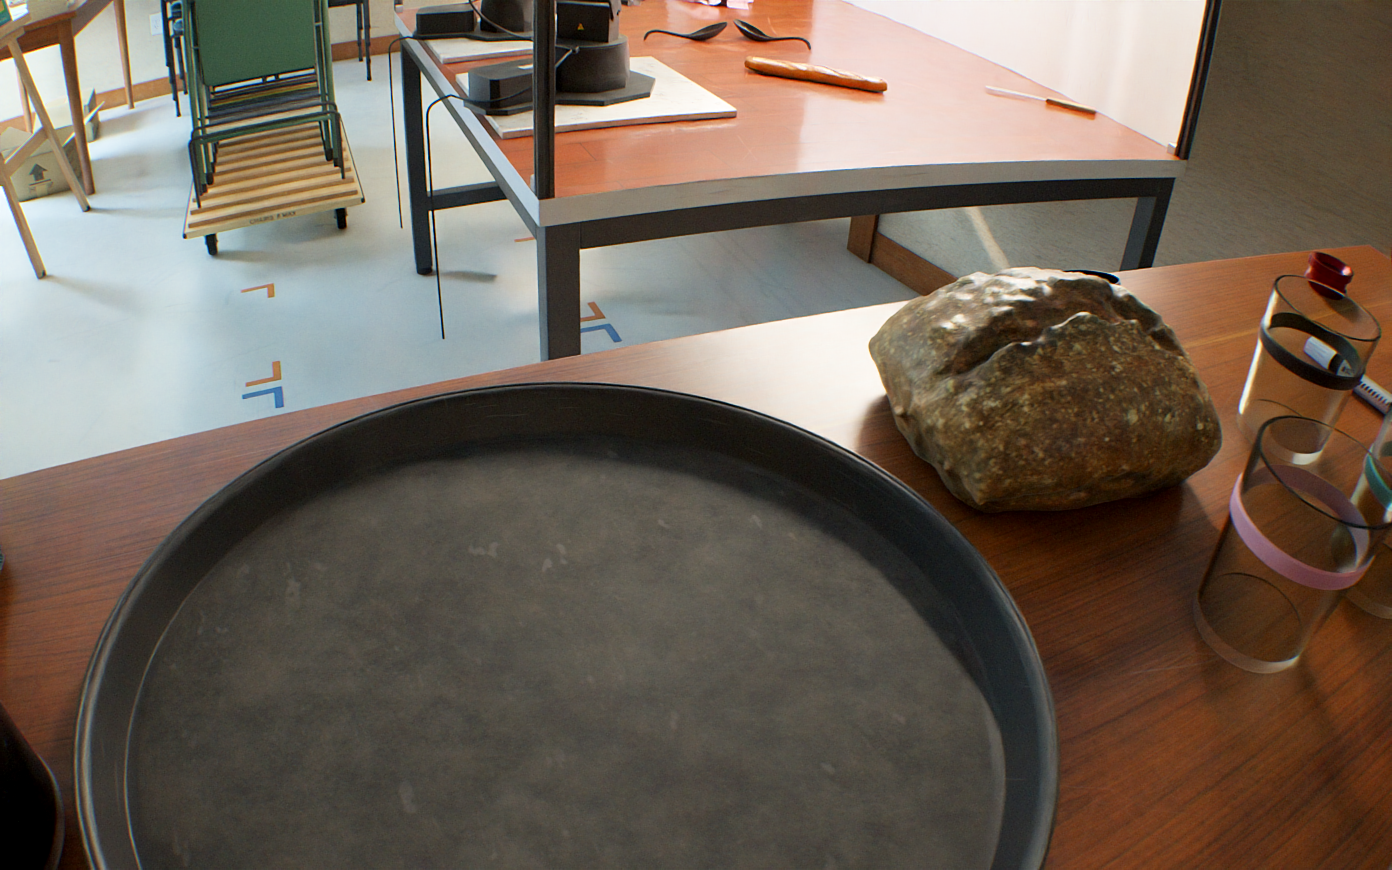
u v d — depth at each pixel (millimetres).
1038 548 411
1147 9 1399
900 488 403
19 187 2927
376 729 313
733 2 2107
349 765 300
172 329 2180
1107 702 340
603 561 388
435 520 402
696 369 513
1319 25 1359
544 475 430
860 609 372
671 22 1887
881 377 478
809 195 1191
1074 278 424
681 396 450
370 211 2758
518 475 429
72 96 2716
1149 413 394
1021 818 282
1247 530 327
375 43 4387
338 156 2652
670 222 1149
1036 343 399
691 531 405
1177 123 1426
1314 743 316
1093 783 309
